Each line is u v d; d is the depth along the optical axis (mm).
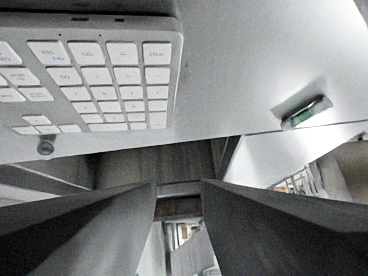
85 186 646
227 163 418
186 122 219
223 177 507
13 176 394
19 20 95
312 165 2982
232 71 153
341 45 140
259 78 163
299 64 153
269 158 381
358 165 2432
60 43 104
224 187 62
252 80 165
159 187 691
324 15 117
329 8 113
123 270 57
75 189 590
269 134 273
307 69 159
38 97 142
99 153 758
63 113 166
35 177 448
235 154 341
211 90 172
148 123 198
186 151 733
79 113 169
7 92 134
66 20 98
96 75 127
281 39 130
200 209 718
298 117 217
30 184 432
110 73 128
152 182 86
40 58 110
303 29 125
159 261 2055
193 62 141
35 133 192
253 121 233
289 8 111
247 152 335
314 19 119
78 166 621
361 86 189
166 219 981
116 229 53
